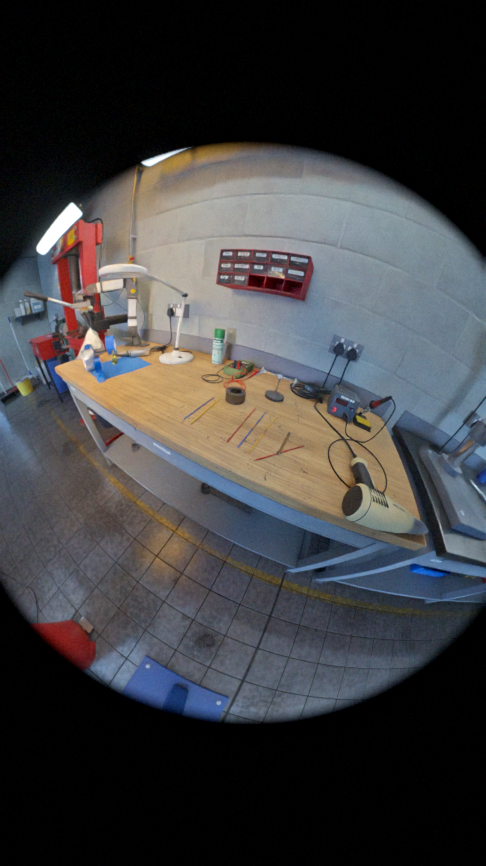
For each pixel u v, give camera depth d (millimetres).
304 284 489
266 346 816
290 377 850
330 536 421
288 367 822
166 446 434
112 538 785
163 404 488
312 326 671
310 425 544
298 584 805
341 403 597
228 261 510
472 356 380
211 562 847
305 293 569
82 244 410
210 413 494
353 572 569
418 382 581
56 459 1031
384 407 716
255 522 957
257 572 844
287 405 619
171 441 387
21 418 1197
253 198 370
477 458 544
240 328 808
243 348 854
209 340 898
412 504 345
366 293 490
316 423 562
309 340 717
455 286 284
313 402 688
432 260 279
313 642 529
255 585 781
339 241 402
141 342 974
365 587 674
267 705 253
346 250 415
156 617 537
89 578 559
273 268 477
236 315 770
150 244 618
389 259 364
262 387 701
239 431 455
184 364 771
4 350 1108
